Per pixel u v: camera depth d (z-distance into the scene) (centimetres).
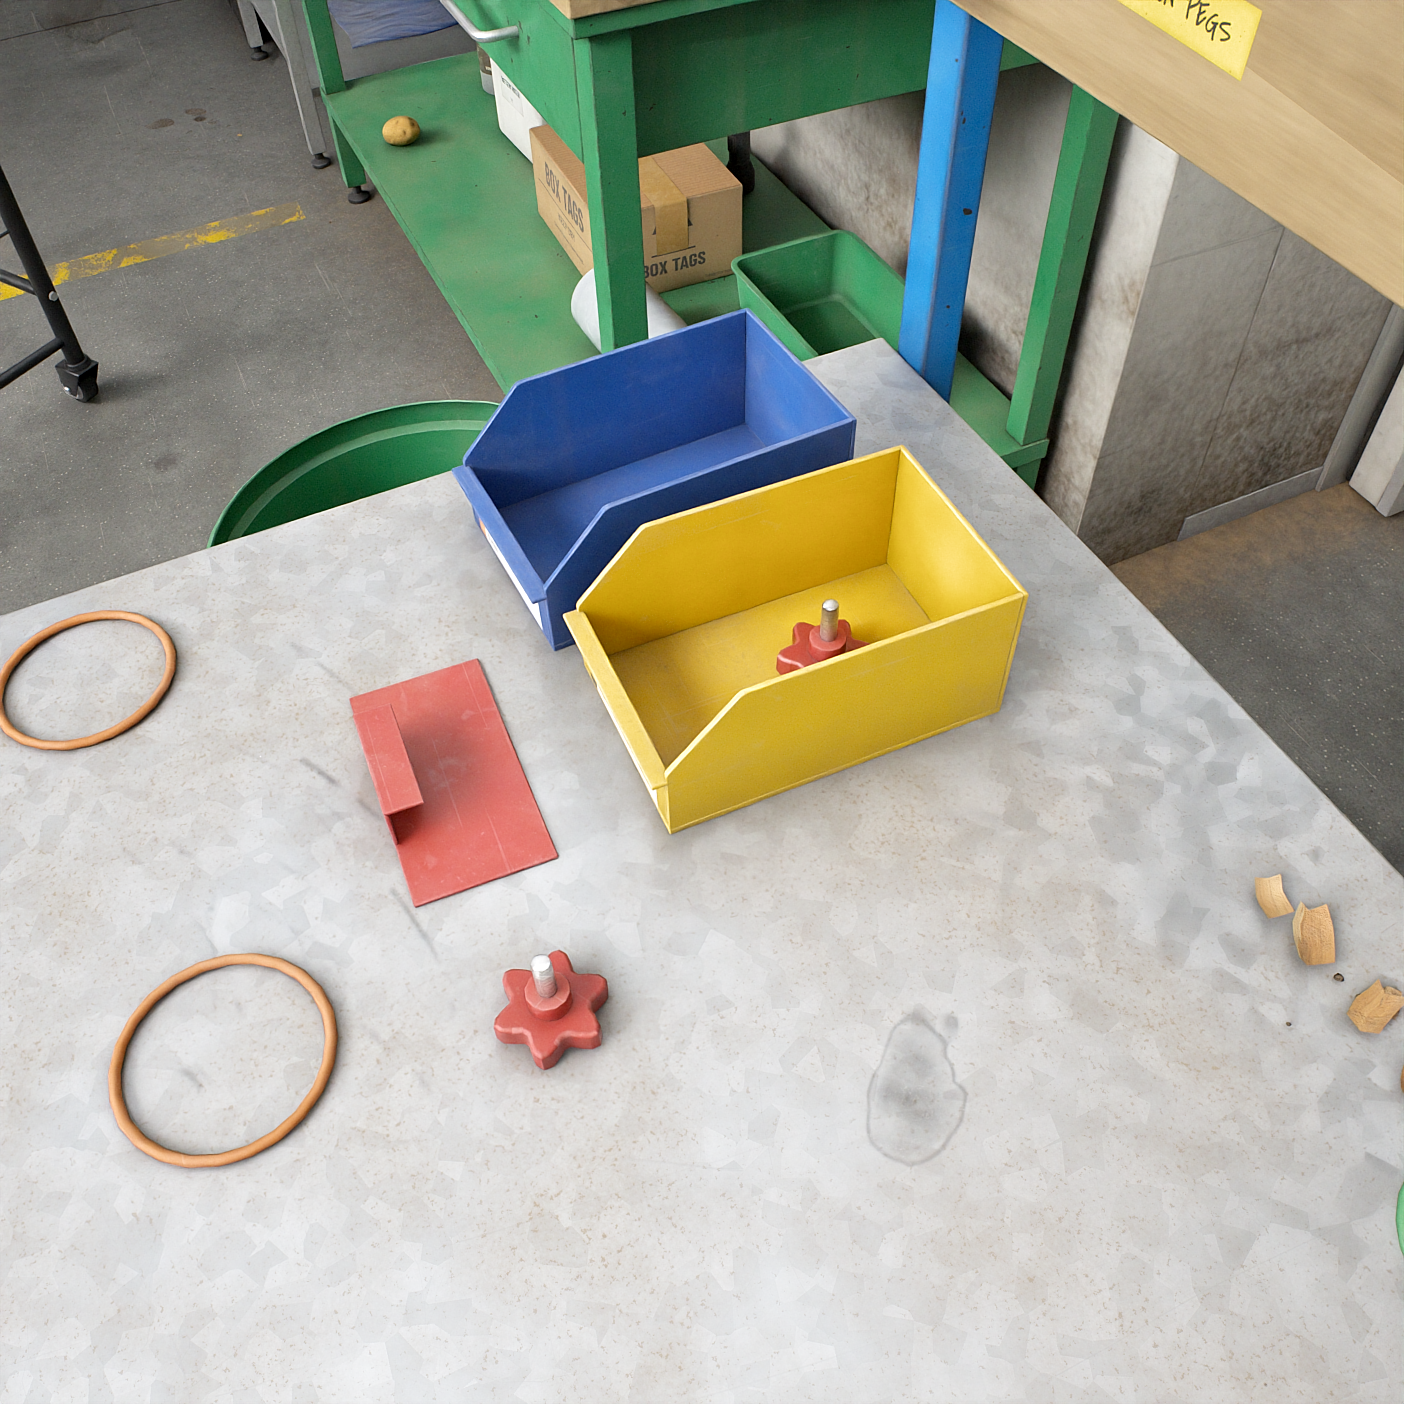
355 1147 48.0
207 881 55.7
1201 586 177.0
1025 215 155.9
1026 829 56.6
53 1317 44.2
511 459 68.0
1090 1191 46.5
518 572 61.8
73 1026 51.3
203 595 66.9
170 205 248.8
